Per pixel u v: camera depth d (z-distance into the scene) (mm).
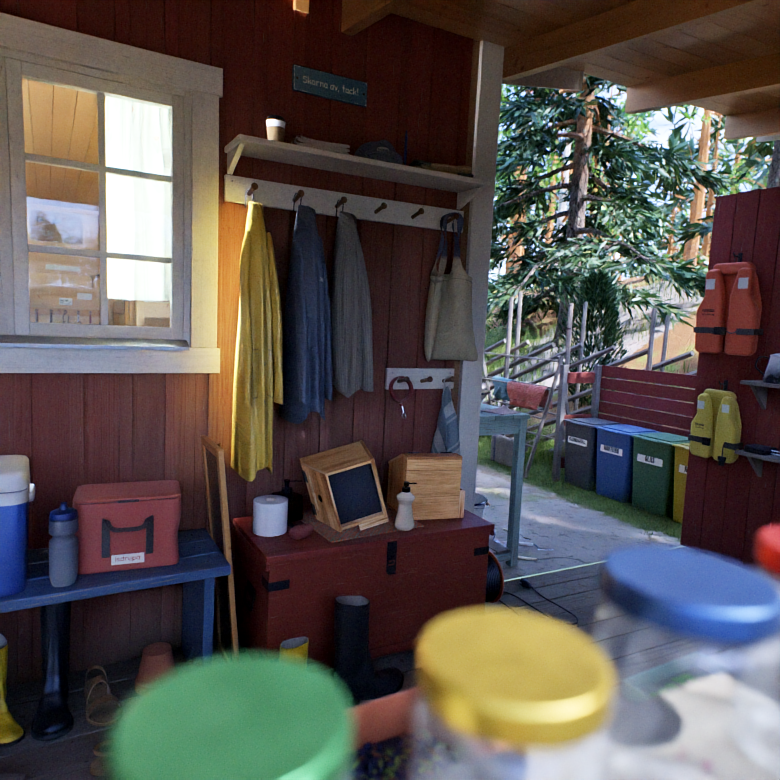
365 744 696
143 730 171
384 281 2571
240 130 2229
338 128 2389
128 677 2140
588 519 4109
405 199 2574
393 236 2555
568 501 4506
